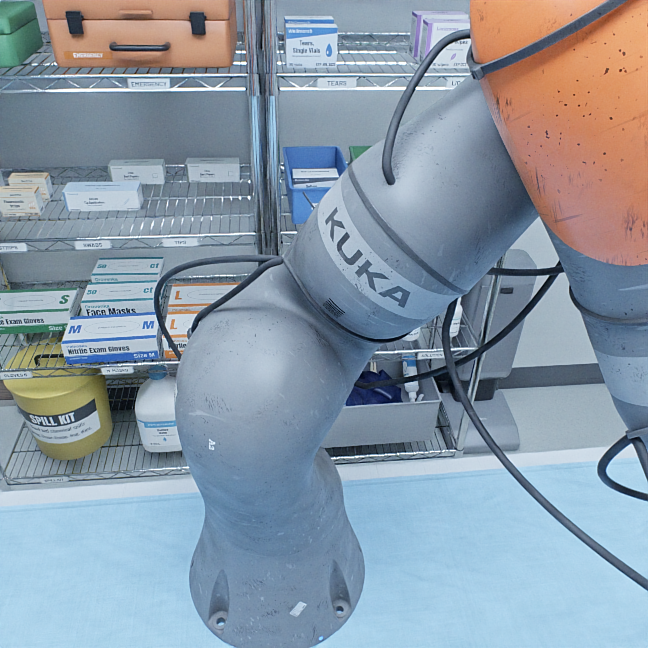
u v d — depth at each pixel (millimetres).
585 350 2268
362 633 771
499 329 1912
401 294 441
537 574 844
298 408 546
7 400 2211
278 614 723
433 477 980
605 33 265
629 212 301
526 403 2268
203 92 1584
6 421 2127
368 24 1530
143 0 1102
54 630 763
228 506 612
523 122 303
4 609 783
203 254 1863
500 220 422
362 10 1509
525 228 449
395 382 605
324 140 1694
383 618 788
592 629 781
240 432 535
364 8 1507
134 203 1423
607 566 856
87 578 822
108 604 793
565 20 270
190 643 755
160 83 1148
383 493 952
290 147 1546
